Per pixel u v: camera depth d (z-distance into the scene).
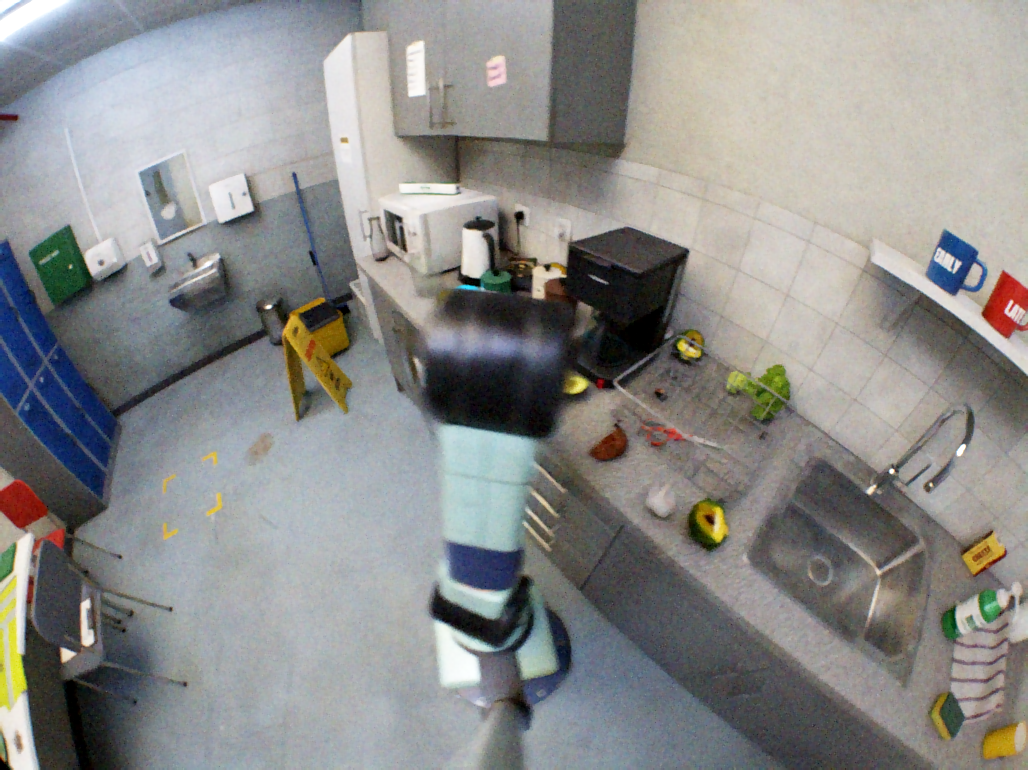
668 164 0.817
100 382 1.522
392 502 1.549
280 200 2.093
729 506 0.613
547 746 0.792
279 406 1.971
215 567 1.136
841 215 0.530
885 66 0.278
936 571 0.389
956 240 0.260
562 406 0.215
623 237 0.777
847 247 0.545
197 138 1.384
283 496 1.501
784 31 0.395
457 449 0.250
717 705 0.706
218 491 1.451
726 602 0.470
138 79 0.813
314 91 1.764
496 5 0.576
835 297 0.615
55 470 0.801
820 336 0.683
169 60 0.898
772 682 0.478
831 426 0.728
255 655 0.892
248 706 0.715
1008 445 0.293
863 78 0.332
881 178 0.417
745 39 0.471
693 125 0.702
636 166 0.888
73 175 0.786
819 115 0.456
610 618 1.033
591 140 0.792
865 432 0.645
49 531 0.701
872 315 0.551
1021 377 0.253
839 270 0.582
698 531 0.520
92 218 1.043
